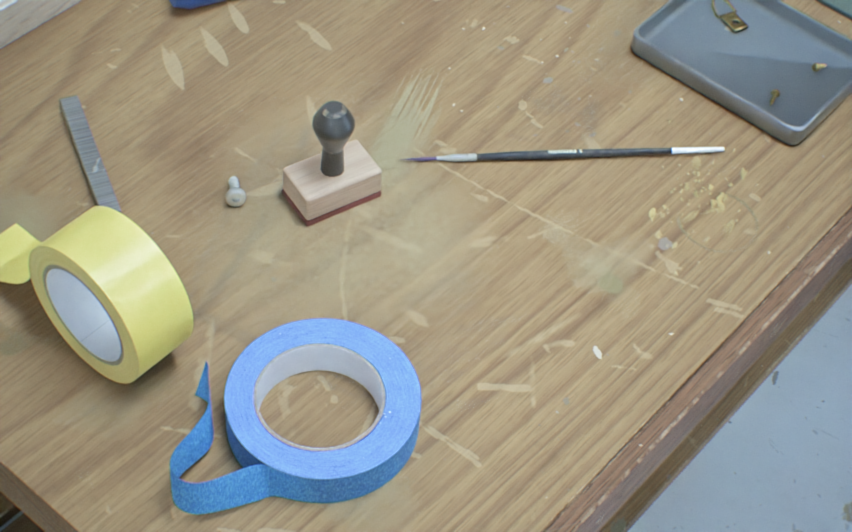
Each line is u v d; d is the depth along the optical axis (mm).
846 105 1024
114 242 796
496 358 871
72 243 795
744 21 1061
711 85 1008
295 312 883
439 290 900
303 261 907
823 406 1996
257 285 893
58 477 802
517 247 925
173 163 950
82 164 936
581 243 931
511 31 1048
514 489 817
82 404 833
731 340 892
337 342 844
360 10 1052
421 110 994
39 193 927
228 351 862
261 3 1050
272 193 940
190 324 822
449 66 1022
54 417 826
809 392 2009
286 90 997
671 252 931
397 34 1039
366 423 837
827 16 1081
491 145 978
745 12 1073
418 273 907
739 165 982
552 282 910
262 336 843
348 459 796
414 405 820
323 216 925
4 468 808
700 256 930
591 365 873
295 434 830
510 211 943
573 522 807
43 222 913
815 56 1049
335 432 832
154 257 799
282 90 997
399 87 1006
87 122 956
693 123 1003
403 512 803
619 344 883
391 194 946
